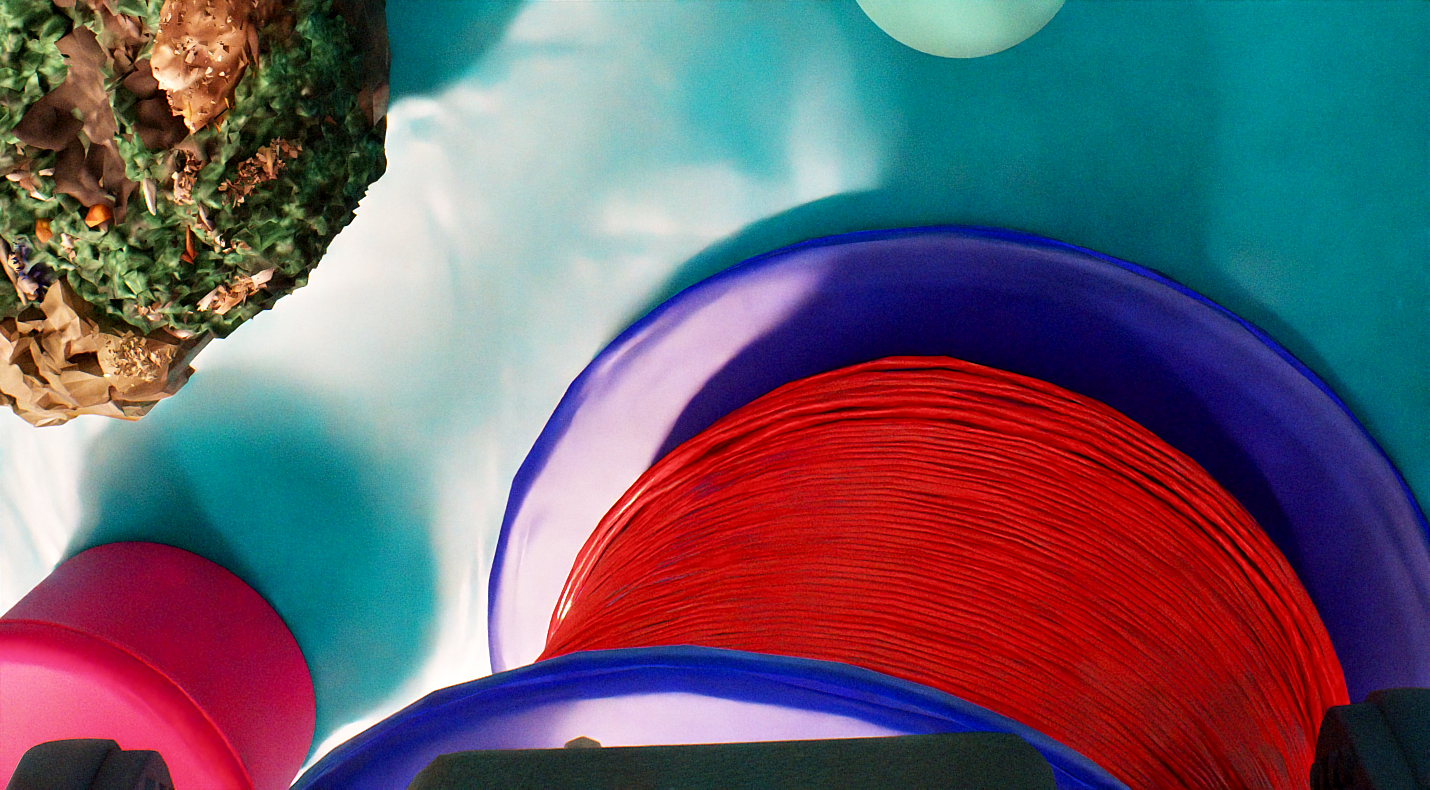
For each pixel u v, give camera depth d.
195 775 0.318
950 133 0.304
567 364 0.324
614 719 0.237
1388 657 0.302
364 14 0.303
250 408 0.337
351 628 0.342
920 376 0.299
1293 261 0.298
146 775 0.251
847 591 0.265
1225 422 0.299
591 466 0.320
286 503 0.339
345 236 0.327
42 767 0.249
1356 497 0.298
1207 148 0.297
